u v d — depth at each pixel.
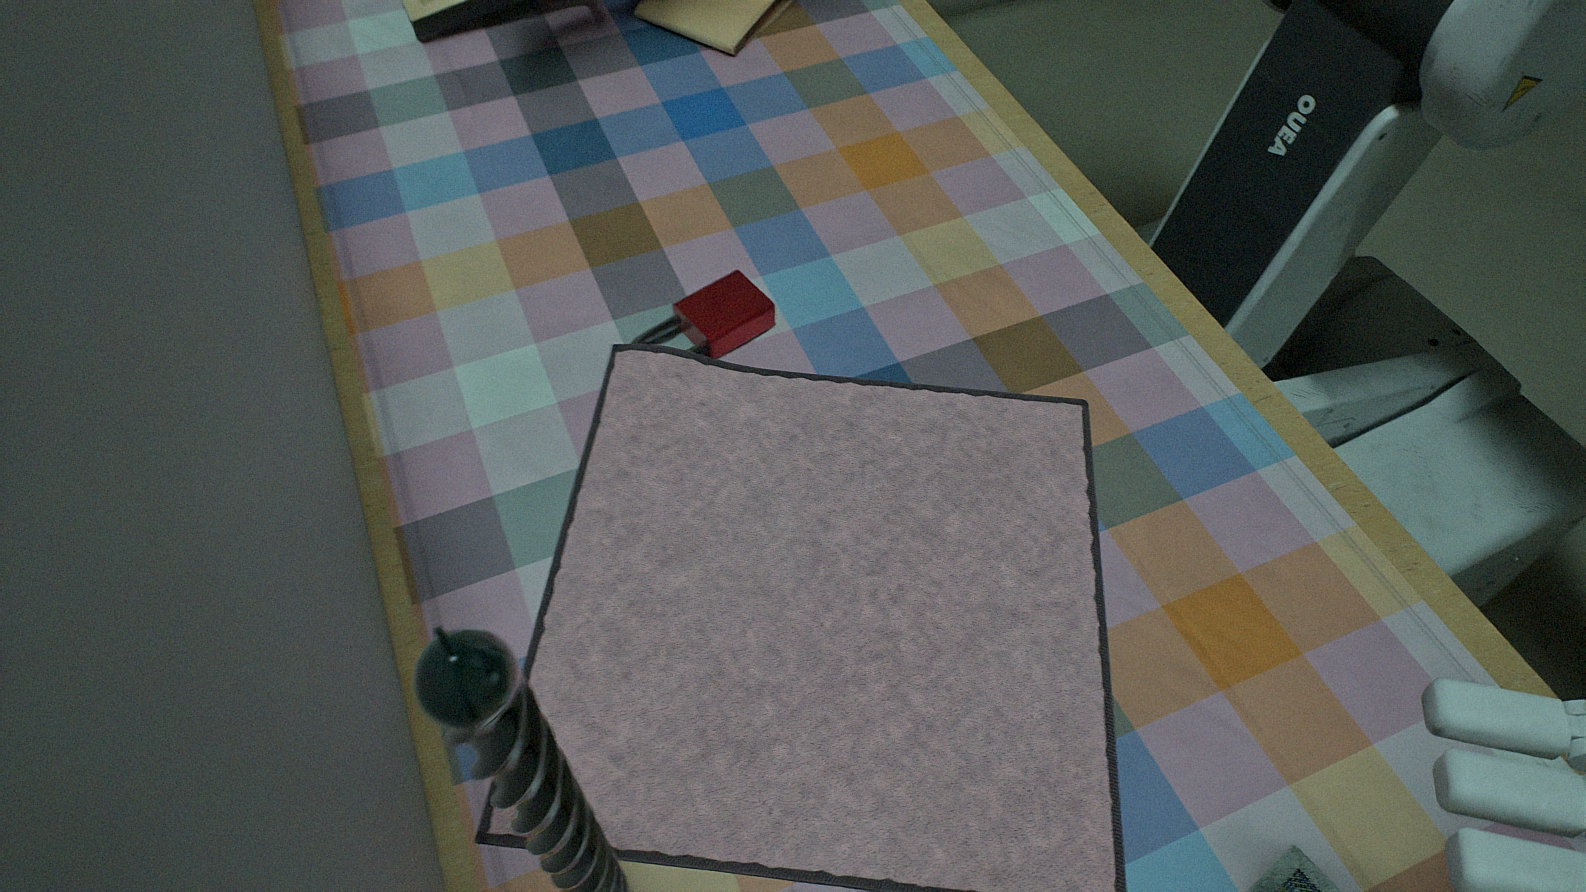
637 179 0.676
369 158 0.686
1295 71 0.713
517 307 0.607
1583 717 0.252
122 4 0.384
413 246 0.637
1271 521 0.523
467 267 0.626
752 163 0.686
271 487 0.361
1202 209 0.808
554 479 0.535
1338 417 0.969
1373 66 0.666
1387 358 1.125
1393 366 1.020
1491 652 0.483
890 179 0.678
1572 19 0.577
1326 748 0.454
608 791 0.438
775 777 0.442
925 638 0.481
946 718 0.458
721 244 0.640
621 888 0.368
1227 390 0.574
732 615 0.487
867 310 0.608
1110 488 0.534
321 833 0.288
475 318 0.602
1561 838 0.432
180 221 0.361
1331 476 0.541
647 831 0.428
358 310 0.605
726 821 0.431
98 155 0.296
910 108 0.723
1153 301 0.614
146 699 0.209
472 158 0.687
